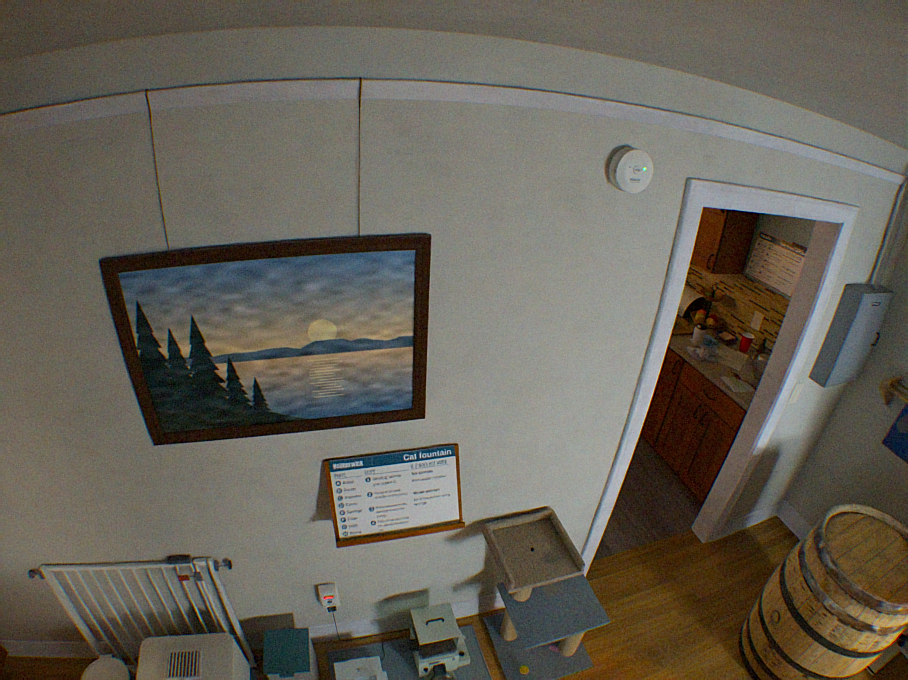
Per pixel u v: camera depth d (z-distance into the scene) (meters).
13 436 1.140
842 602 1.438
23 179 0.853
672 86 1.200
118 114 0.863
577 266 1.417
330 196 1.120
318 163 1.072
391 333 1.343
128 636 1.612
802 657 1.577
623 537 2.721
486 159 1.181
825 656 1.493
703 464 2.821
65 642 1.642
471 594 2.169
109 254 1.014
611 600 2.328
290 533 1.639
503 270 1.356
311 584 1.820
